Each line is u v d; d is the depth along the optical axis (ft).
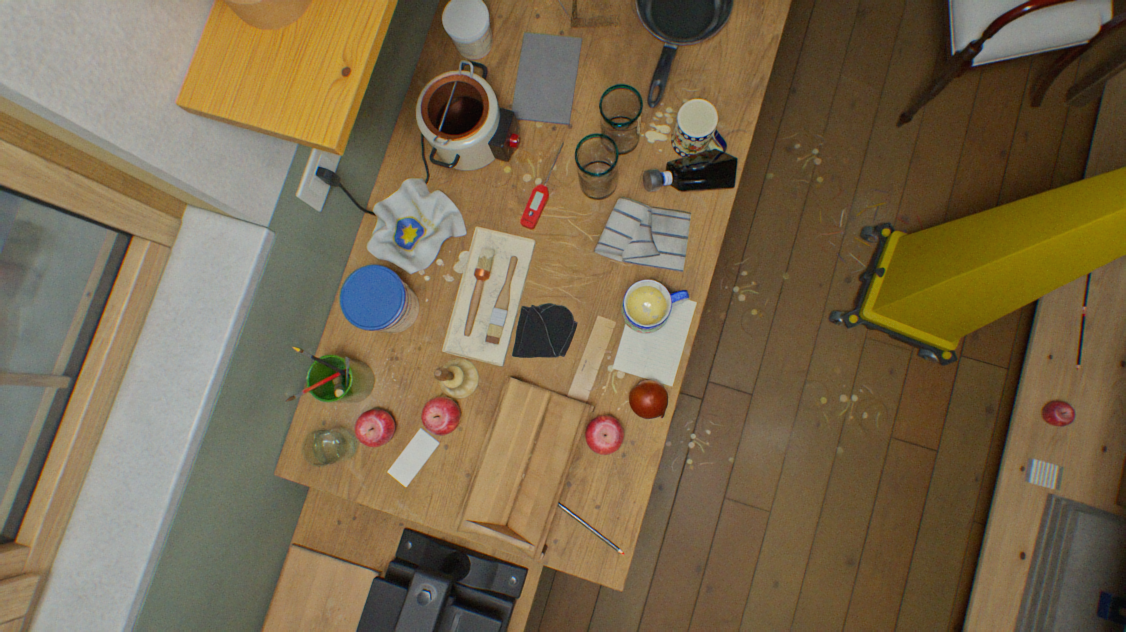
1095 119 7.000
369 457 4.019
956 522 6.558
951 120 7.090
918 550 6.545
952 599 6.467
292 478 4.030
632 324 3.770
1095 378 5.993
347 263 4.192
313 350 4.116
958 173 7.011
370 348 4.108
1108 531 5.452
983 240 4.919
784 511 6.667
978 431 6.658
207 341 3.217
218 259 3.269
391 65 4.041
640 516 3.880
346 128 2.433
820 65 7.256
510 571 4.377
